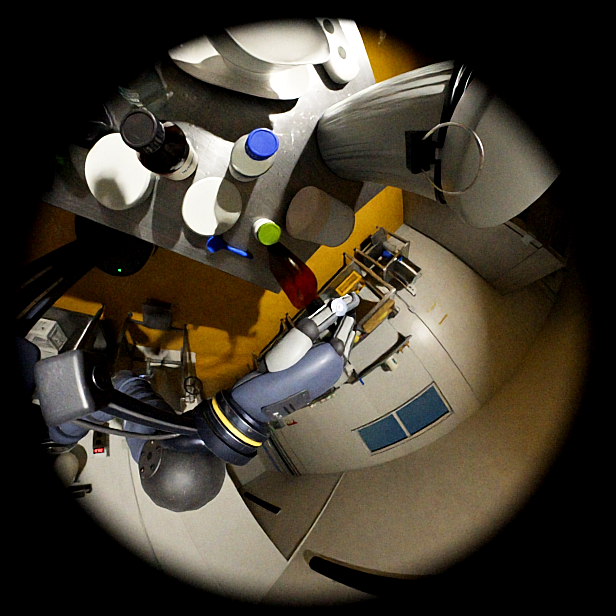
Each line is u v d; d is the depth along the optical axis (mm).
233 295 1290
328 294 1829
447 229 929
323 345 100
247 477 1748
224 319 1447
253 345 2217
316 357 92
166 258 609
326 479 1257
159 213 96
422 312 1438
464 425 543
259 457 2550
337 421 1786
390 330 1701
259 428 67
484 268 673
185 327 1117
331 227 203
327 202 168
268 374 86
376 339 1803
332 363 94
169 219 117
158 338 961
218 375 2374
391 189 1034
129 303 529
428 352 1279
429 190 82
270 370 88
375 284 1963
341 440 1617
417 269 1188
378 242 1455
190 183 97
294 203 207
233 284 1196
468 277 966
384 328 1762
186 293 926
